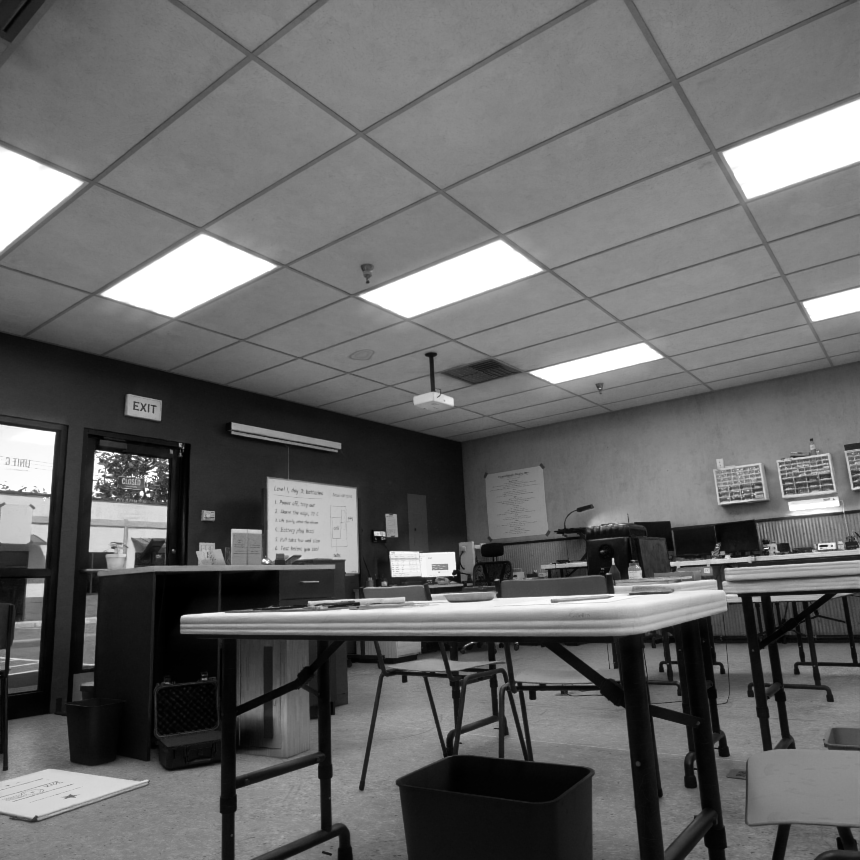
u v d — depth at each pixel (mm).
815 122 3048
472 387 7001
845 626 6486
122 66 2526
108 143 2955
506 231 3905
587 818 1347
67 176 3163
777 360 6608
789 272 4628
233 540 3891
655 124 3025
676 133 3094
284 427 7015
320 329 5232
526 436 9033
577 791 1318
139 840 2165
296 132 2959
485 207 3642
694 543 7338
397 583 8014
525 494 8902
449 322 5228
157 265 4075
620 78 2731
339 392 6931
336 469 7527
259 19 2354
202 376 6197
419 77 2673
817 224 3986
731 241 4151
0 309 4555
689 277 4636
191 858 1999
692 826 1205
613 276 4565
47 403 5108
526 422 8683
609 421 8341
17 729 4176
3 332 4927
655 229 3963
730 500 7181
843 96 2885
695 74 2717
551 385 7057
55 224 3568
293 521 6268
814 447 6773
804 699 3873
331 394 6987
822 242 4214
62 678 4840
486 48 2542
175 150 3031
